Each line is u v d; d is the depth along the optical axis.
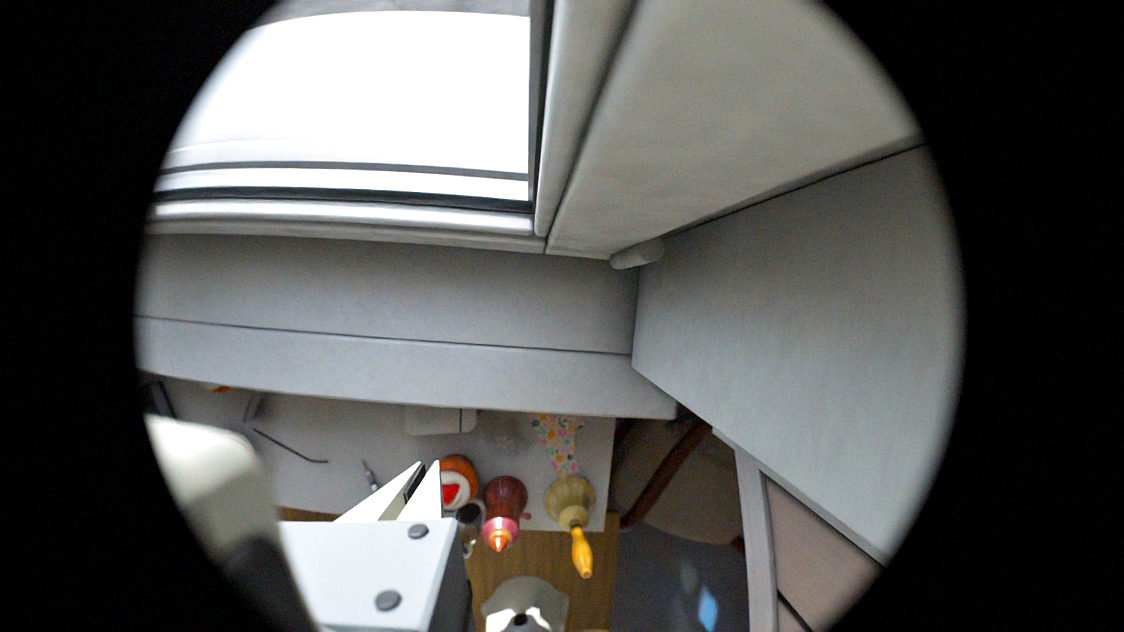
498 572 0.707
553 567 0.713
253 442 0.523
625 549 1.570
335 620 0.069
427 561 0.090
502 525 0.455
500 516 0.465
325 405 0.527
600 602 0.727
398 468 0.540
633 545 1.571
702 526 1.130
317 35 0.337
